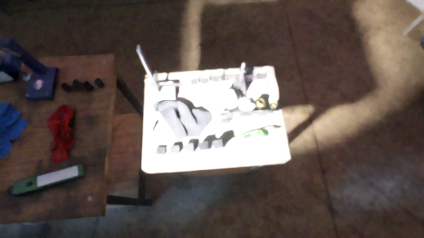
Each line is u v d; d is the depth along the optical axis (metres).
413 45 2.267
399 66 2.186
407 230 1.706
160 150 1.014
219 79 1.147
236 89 1.072
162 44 2.295
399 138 1.946
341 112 2.031
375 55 2.230
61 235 1.714
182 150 1.031
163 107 1.078
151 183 1.837
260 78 1.147
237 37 2.317
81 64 1.166
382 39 2.294
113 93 1.131
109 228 1.728
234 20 2.391
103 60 1.173
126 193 1.630
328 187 1.815
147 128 1.068
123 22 2.394
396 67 2.183
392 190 1.803
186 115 1.056
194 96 1.122
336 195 1.794
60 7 2.470
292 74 2.166
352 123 1.995
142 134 1.778
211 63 2.214
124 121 1.816
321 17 2.395
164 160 1.016
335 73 2.166
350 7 2.438
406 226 1.715
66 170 0.952
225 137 1.050
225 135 1.053
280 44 2.283
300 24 2.366
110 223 1.739
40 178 0.942
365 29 2.338
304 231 1.709
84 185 0.963
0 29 2.376
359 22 2.369
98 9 2.456
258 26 2.362
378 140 1.941
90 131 1.044
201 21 2.390
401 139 1.943
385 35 2.311
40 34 2.350
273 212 1.756
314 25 2.360
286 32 2.333
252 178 1.843
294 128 1.984
